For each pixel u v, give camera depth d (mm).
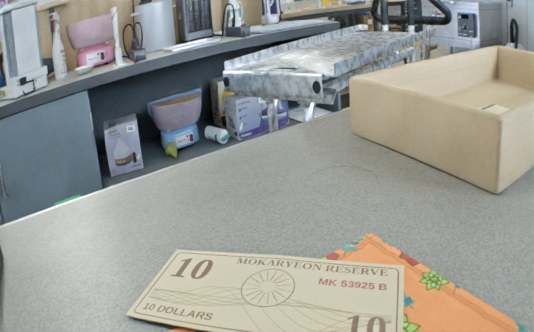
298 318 200
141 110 2338
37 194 1545
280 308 208
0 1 6559
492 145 277
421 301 199
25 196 1517
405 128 368
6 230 334
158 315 215
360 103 424
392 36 1325
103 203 366
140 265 267
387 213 288
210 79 2409
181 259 264
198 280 240
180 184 384
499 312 177
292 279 229
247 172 390
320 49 1185
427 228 261
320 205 313
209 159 435
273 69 966
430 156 344
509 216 253
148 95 2344
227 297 222
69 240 307
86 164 1643
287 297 215
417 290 208
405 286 212
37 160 1524
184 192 367
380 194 315
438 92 505
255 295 220
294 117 2332
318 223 290
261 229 293
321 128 479
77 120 1591
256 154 430
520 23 3717
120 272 261
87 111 1608
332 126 481
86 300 235
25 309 227
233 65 1050
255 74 929
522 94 485
